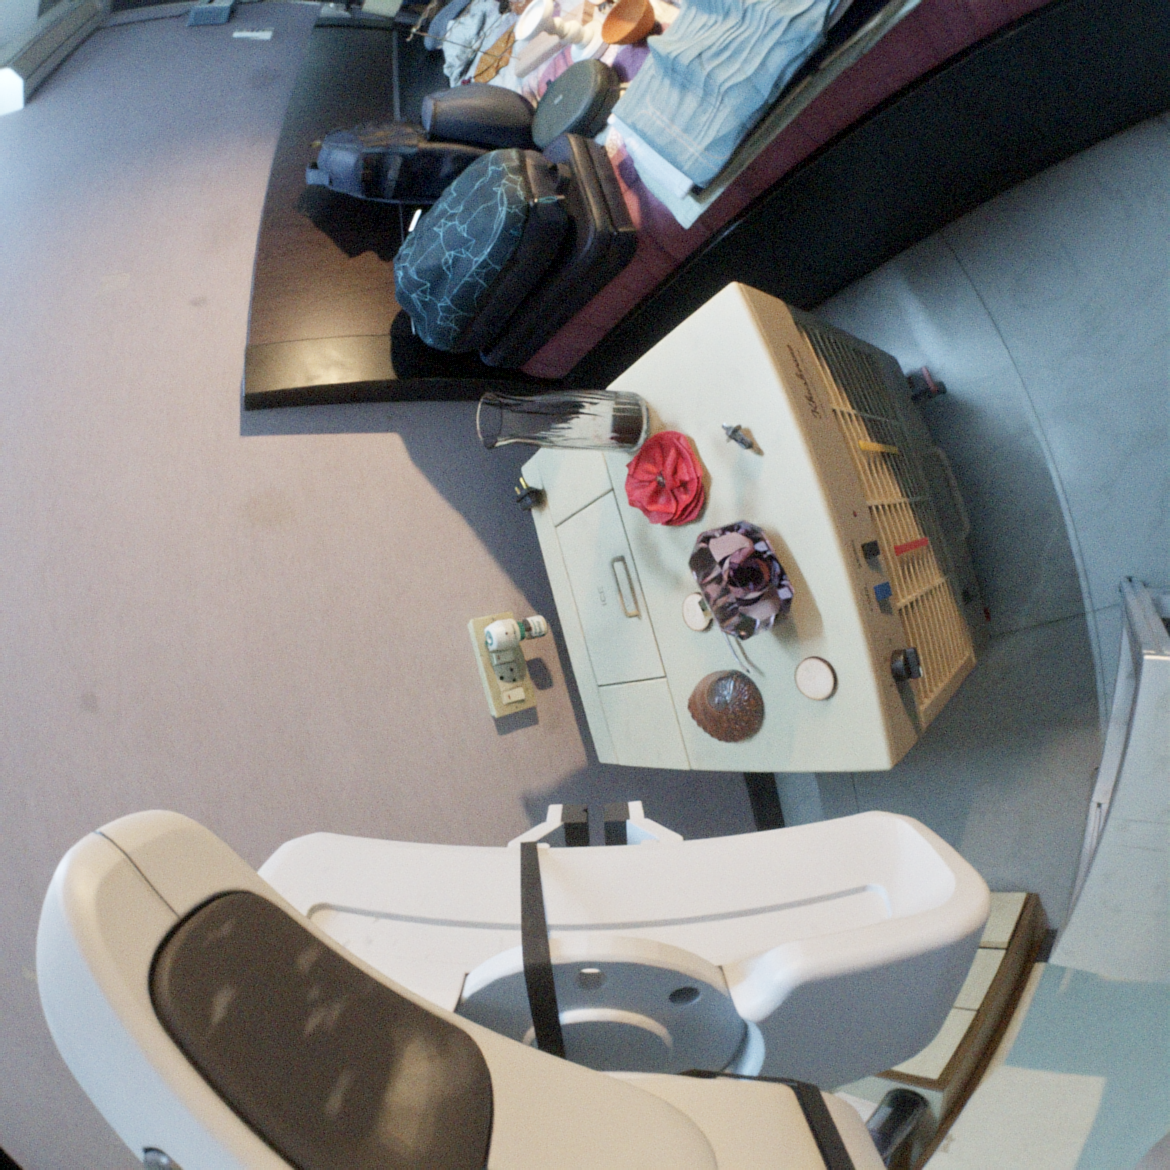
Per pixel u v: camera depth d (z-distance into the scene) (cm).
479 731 87.3
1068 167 43.4
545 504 86.4
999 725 76.7
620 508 71.0
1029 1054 36.5
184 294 69.8
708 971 7.8
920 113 40.6
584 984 7.7
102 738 49.9
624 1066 7.4
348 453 85.7
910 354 81.9
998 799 76.3
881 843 11.9
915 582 55.9
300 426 81.2
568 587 84.5
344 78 93.7
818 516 47.3
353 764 73.6
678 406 59.5
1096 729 60.0
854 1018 6.8
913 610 54.7
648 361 62.1
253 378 70.8
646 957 7.6
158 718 56.8
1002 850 74.5
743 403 52.0
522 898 9.9
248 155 80.6
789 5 29.3
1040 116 34.7
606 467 72.3
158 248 66.1
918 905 8.7
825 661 48.3
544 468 85.1
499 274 65.3
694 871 12.1
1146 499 50.3
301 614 74.9
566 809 18.0
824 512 46.7
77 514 53.6
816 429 49.6
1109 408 53.2
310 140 84.9
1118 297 45.9
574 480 78.7
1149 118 23.7
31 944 27.5
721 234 67.6
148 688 56.9
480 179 58.8
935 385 70.5
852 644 46.0
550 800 91.1
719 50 38.4
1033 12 17.3
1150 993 28.2
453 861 12.8
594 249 64.1
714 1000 7.6
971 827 80.9
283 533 75.9
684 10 39.6
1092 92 25.2
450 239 63.5
